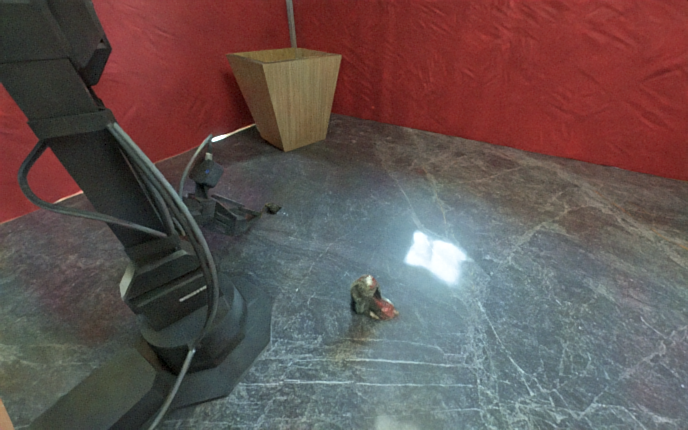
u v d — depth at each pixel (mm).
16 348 412
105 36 236
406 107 1131
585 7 722
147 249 285
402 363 391
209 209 501
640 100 759
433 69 1004
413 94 1089
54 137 203
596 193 745
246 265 543
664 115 747
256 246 587
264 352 404
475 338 420
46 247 589
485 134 1025
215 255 566
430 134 1105
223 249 580
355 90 1219
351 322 443
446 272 525
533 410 344
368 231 624
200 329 350
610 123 816
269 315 444
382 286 500
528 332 427
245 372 377
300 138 985
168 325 354
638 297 477
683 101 715
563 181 798
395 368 385
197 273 352
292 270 532
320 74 876
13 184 652
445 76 992
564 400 353
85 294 490
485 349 406
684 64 686
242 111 1146
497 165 882
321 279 514
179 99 916
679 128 747
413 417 339
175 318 356
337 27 1110
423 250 574
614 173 834
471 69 938
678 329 429
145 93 827
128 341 420
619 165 859
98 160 227
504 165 882
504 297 479
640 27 693
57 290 498
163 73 851
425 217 664
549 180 803
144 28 775
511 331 428
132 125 828
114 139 217
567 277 513
